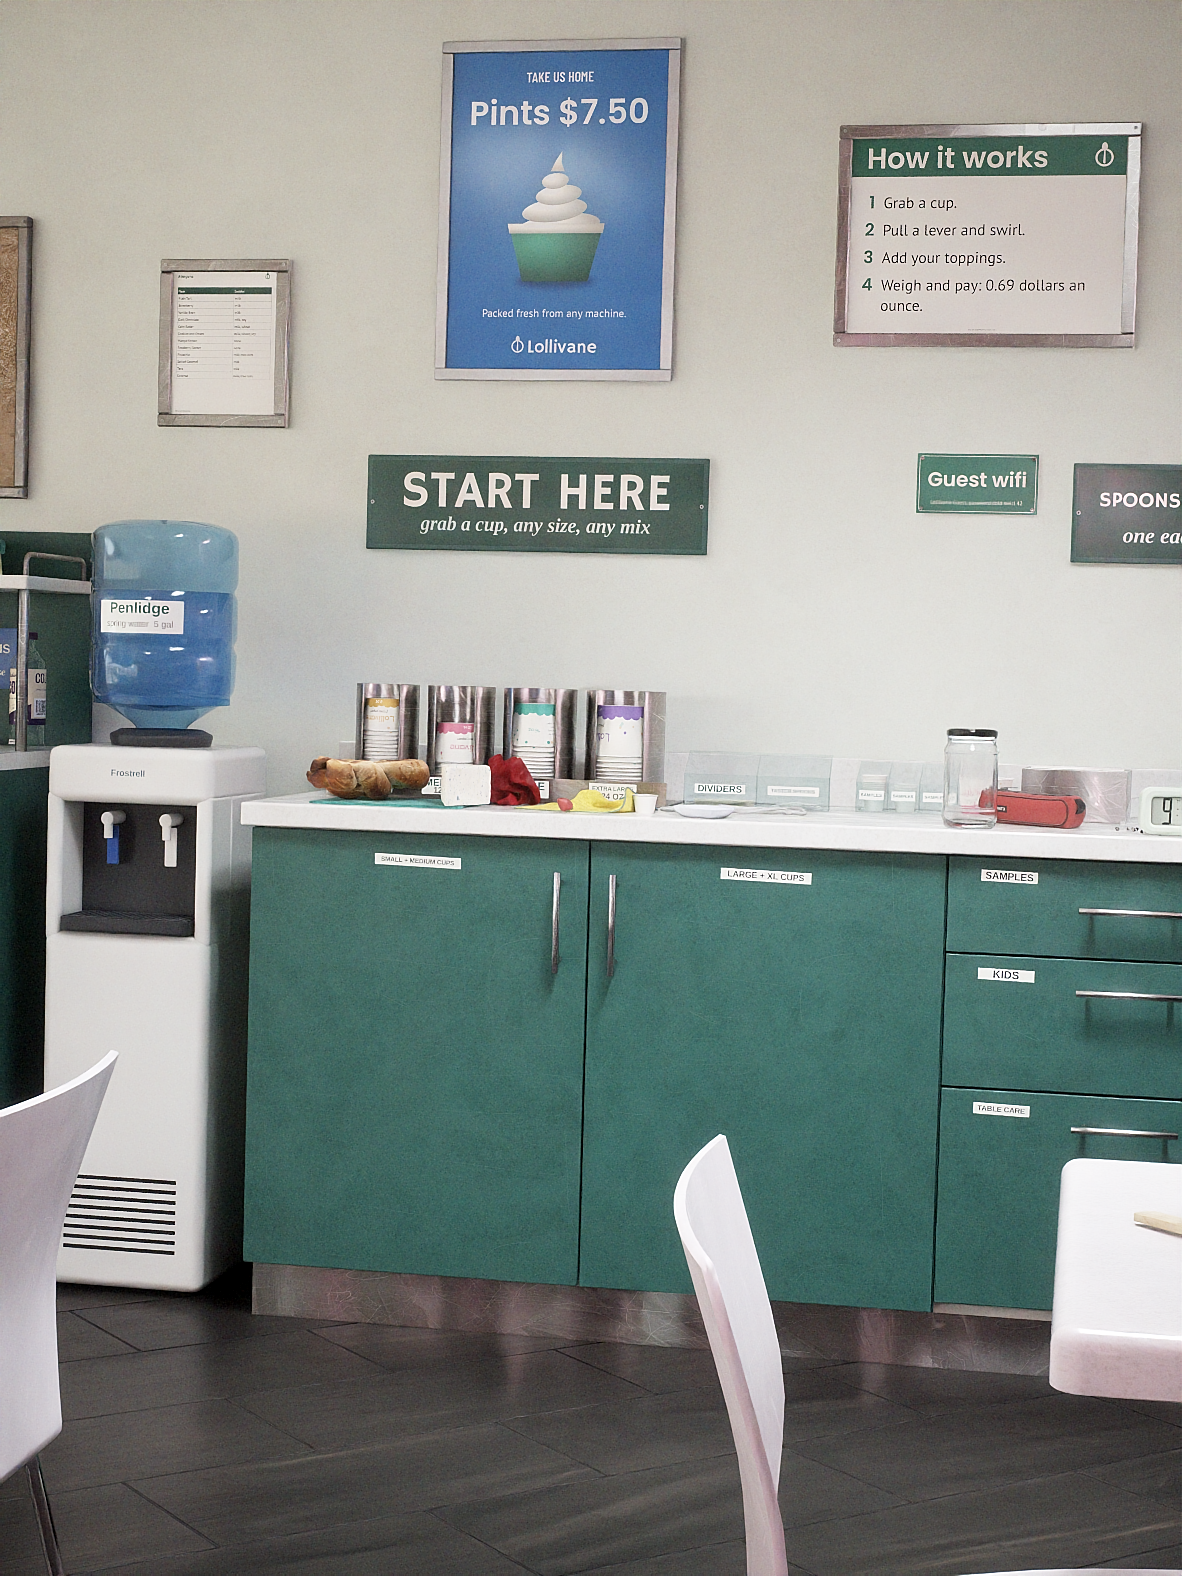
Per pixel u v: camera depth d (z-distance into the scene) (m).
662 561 4.892
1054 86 4.719
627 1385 4.166
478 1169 4.408
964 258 4.752
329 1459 3.738
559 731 4.695
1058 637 4.756
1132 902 4.181
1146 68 4.686
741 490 4.858
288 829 4.449
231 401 5.032
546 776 4.699
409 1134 4.429
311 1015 4.455
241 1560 3.311
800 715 4.853
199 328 5.038
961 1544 3.448
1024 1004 4.220
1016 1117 4.230
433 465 4.956
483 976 4.393
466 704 4.837
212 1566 3.286
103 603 4.664
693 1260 1.624
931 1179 4.261
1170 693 4.722
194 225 5.043
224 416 5.029
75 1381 4.101
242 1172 4.835
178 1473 3.660
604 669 4.922
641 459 4.879
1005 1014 4.227
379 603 5.001
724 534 4.867
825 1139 4.292
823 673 4.842
